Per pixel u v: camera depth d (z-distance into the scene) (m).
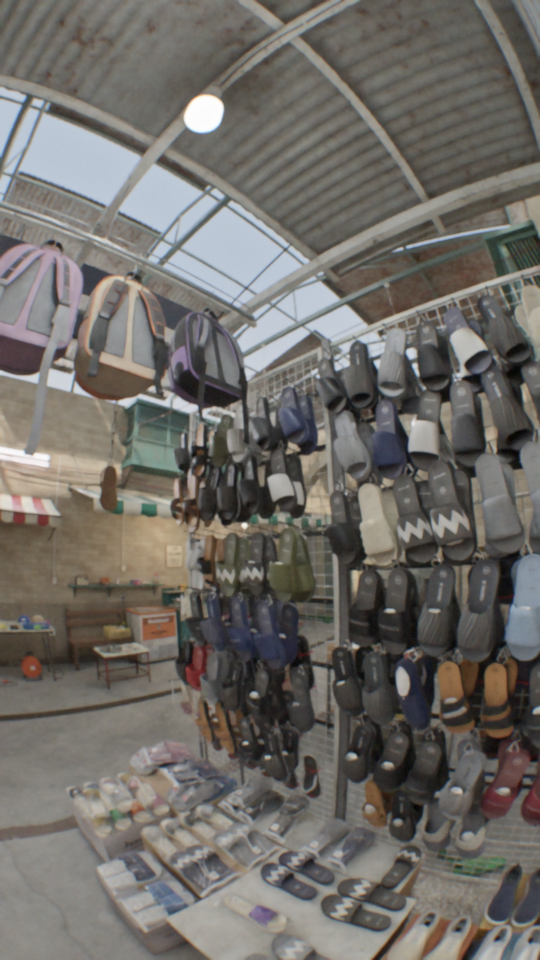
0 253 1.336
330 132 0.893
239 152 1.004
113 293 0.853
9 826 0.852
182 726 2.712
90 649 4.419
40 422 0.650
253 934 0.400
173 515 2.069
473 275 3.383
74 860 0.799
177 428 5.925
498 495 0.813
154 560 5.604
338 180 1.146
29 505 3.906
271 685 1.379
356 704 1.048
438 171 1.009
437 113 0.708
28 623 3.407
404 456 1.111
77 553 4.623
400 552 1.161
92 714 2.684
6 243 1.358
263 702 1.264
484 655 0.746
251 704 1.261
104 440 5.261
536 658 0.740
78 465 4.862
